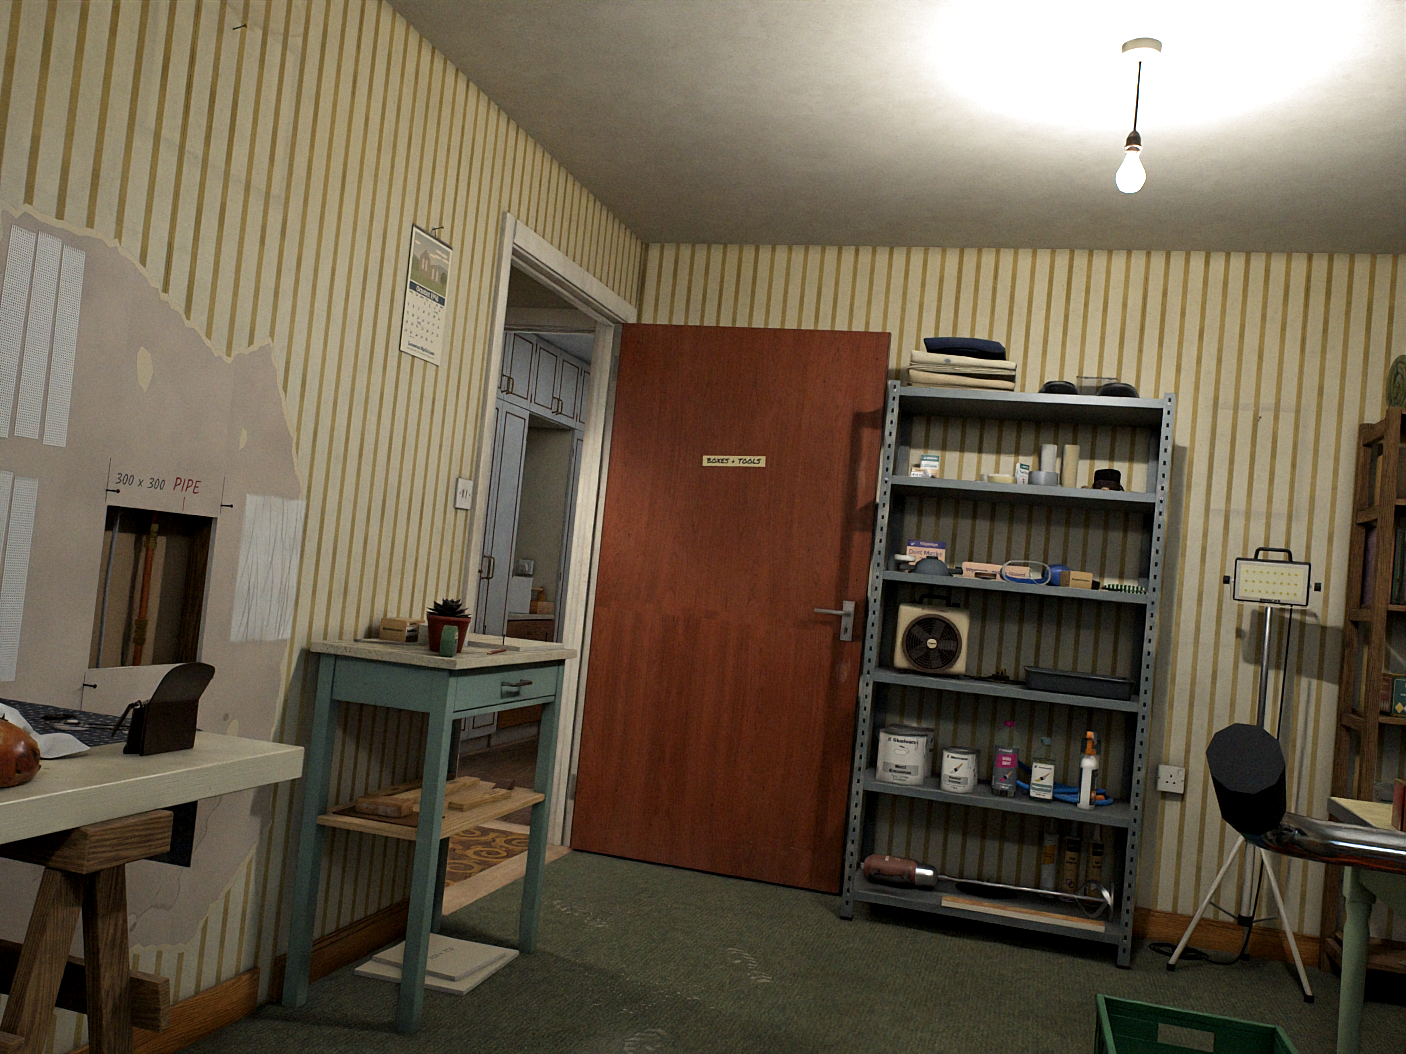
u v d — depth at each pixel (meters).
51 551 2.026
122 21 2.078
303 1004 2.733
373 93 2.832
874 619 3.924
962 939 3.794
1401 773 3.856
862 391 4.270
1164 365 4.141
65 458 2.038
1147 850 4.053
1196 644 4.053
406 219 3.019
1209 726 4.025
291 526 2.662
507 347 6.460
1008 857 4.177
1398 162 3.211
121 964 1.320
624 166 3.847
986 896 3.962
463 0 2.806
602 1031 2.747
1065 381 3.923
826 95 3.142
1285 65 2.728
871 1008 3.077
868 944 3.638
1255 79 2.812
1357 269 3.991
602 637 4.483
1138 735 3.675
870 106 3.184
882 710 4.311
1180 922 3.996
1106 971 3.602
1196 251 4.137
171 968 2.403
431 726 2.657
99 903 1.281
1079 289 4.238
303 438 2.679
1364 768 3.552
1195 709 4.040
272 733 2.661
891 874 3.975
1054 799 3.894
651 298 4.689
